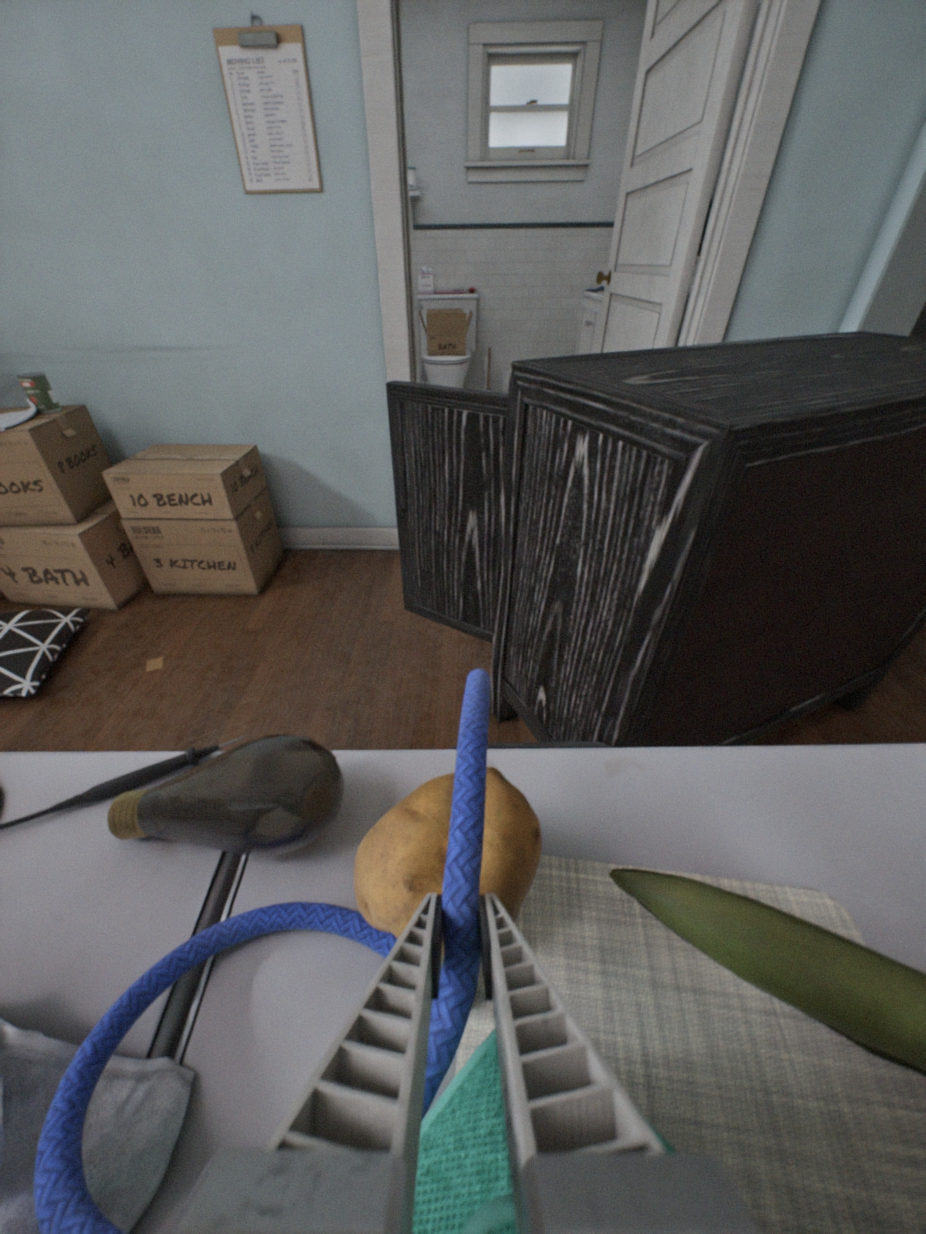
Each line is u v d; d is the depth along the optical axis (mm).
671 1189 53
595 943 224
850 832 268
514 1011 97
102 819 279
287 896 245
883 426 587
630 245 1991
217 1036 200
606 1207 51
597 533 714
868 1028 176
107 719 1304
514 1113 73
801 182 1298
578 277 3621
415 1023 88
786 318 1495
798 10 1099
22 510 1542
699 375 684
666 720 827
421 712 1314
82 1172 141
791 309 1480
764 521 608
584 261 3559
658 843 265
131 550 1755
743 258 1394
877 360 779
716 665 787
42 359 1657
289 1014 206
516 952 119
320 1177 55
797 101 1204
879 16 1109
